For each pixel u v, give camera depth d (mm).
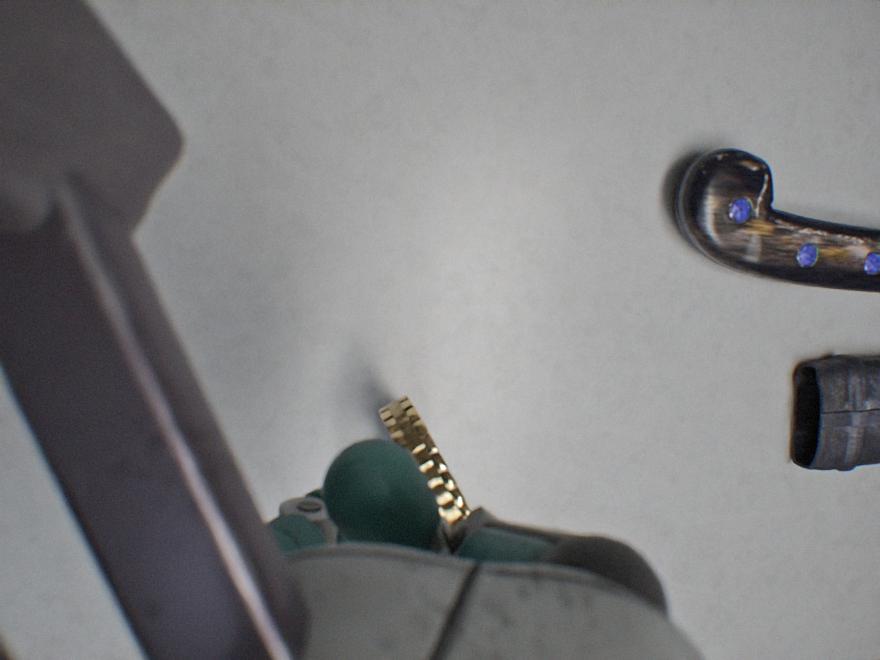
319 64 216
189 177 211
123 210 52
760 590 279
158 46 204
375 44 219
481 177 232
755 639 282
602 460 255
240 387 222
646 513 262
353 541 109
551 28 231
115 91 51
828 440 260
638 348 253
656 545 265
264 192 216
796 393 270
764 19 249
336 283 225
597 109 239
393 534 107
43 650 217
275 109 214
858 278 255
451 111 227
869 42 261
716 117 250
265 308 221
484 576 62
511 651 53
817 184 263
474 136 230
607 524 259
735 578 276
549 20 231
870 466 285
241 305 219
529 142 234
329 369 228
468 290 235
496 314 239
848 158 265
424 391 236
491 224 235
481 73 228
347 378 229
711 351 260
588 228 243
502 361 241
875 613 296
